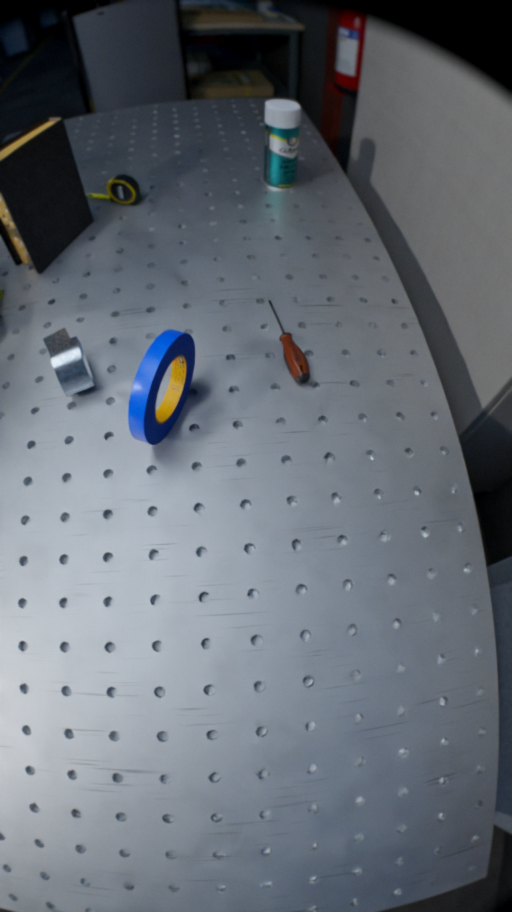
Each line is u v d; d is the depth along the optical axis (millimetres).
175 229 683
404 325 592
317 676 449
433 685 431
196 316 611
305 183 717
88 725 449
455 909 767
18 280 675
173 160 773
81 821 410
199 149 785
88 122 897
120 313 625
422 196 645
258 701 446
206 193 718
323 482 519
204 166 755
